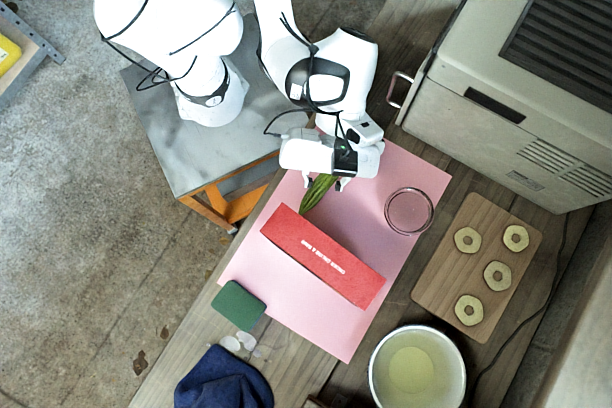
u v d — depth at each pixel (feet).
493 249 2.945
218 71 2.960
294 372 2.841
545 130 2.192
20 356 5.361
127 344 5.387
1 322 5.442
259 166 4.748
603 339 1.307
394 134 3.164
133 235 5.656
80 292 5.513
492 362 2.836
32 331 5.419
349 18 6.280
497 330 2.892
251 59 3.631
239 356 2.861
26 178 5.810
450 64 2.134
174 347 2.873
